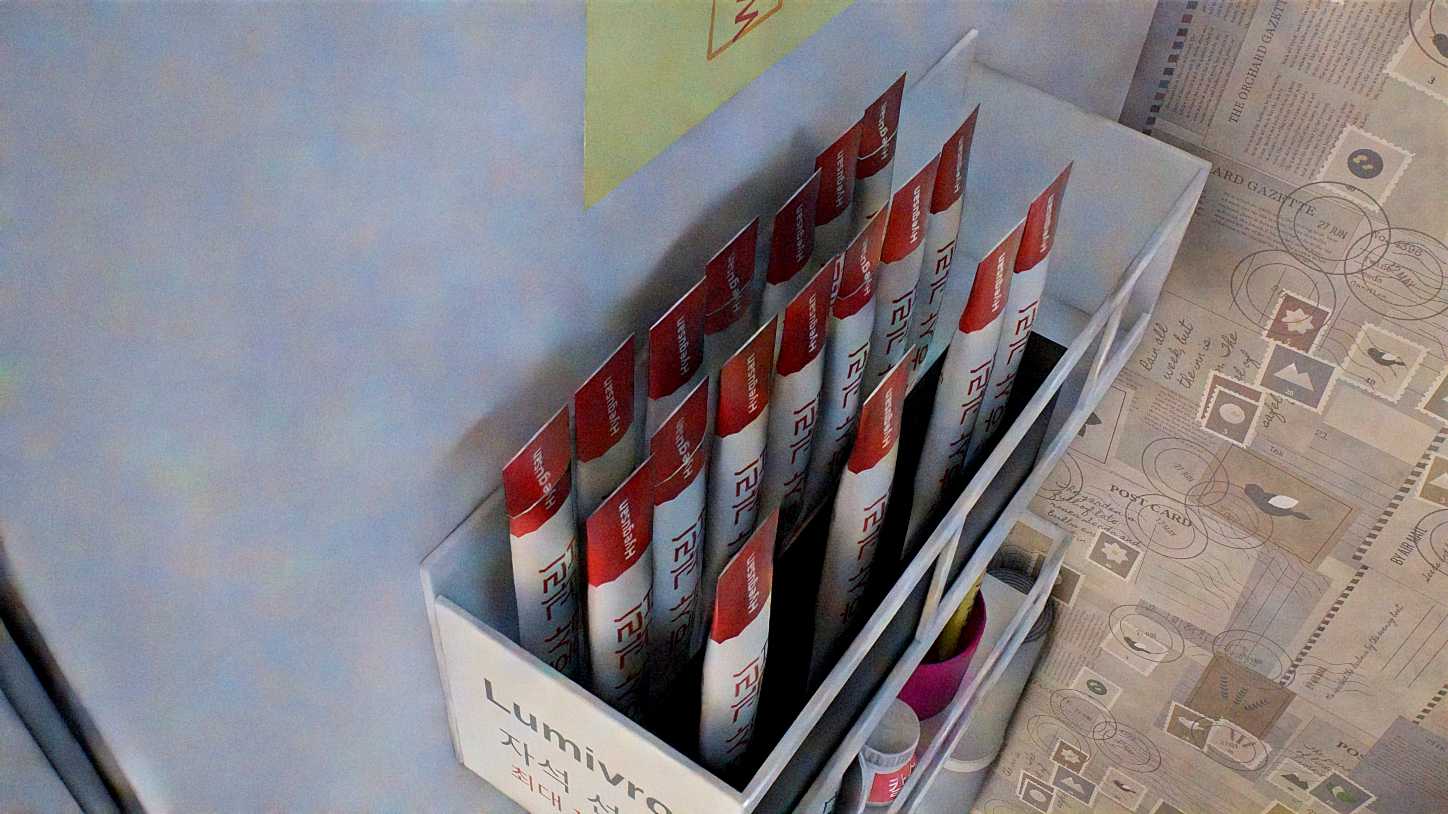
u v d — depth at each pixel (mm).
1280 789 1056
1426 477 806
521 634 343
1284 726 1009
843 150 374
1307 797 1044
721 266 342
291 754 307
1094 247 490
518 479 298
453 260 269
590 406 313
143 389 214
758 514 392
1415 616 875
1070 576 1044
